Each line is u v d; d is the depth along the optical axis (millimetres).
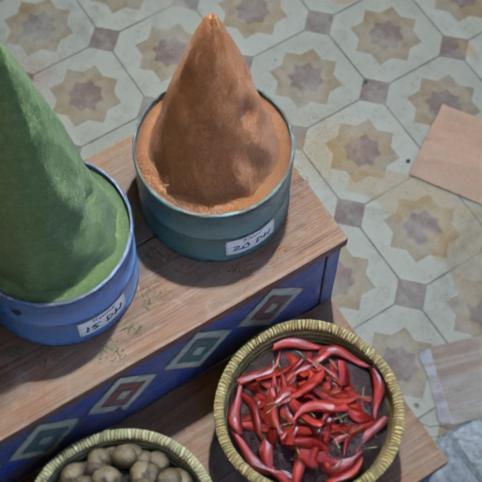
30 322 1424
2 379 1462
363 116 2430
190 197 1436
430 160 2382
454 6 2554
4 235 1316
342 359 1611
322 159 2385
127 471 1531
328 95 2453
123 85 2461
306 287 1649
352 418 1553
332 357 1610
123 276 1432
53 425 1520
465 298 2253
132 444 1540
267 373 1592
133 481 1508
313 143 2402
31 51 2498
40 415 1443
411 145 2401
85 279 1388
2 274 1387
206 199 1428
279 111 1493
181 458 1524
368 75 2475
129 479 1525
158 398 1766
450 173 2368
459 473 2105
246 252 1532
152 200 1463
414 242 2305
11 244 1322
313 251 1541
